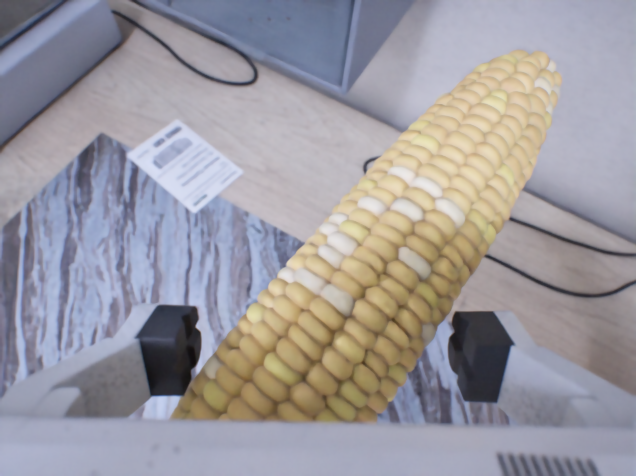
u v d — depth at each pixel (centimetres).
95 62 53.1
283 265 44.1
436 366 40.9
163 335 9.8
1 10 45.8
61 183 46.1
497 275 45.6
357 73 31.5
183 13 33.4
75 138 48.9
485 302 44.2
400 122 53.4
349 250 10.6
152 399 37.6
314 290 10.3
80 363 8.7
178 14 33.6
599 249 47.6
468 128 11.4
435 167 11.0
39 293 40.8
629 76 35.7
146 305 10.9
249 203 47.0
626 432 6.4
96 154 48.1
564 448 6.1
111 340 9.5
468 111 12.1
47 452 5.8
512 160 11.6
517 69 12.8
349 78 30.2
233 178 48.1
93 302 40.9
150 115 51.1
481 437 6.3
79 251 43.0
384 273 10.4
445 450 6.0
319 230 11.7
